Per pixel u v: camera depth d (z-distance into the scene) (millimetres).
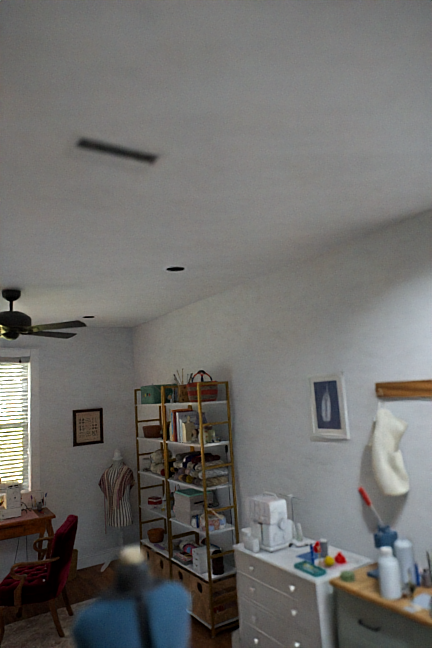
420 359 2532
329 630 2471
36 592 3662
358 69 1342
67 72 1277
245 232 2670
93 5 1066
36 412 5216
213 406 4300
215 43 1206
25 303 4176
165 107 1461
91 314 4925
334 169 1958
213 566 3742
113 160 1757
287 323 3460
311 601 2507
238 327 3993
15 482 4725
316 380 3172
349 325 2958
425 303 2515
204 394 3935
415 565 2288
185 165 1841
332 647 2464
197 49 1223
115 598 1296
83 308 4575
